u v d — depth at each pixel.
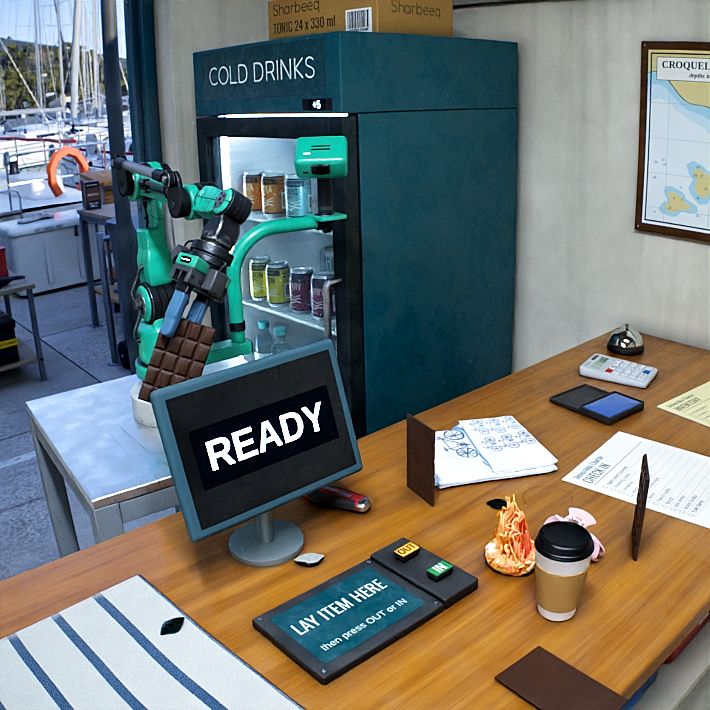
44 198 8.009
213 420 0.849
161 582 0.892
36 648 0.759
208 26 1.989
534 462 1.134
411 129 1.608
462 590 0.851
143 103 2.044
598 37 1.643
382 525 1.014
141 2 1.931
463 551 0.949
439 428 1.299
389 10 1.603
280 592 0.876
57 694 0.695
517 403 1.390
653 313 1.732
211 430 0.846
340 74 1.445
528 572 0.895
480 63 1.706
